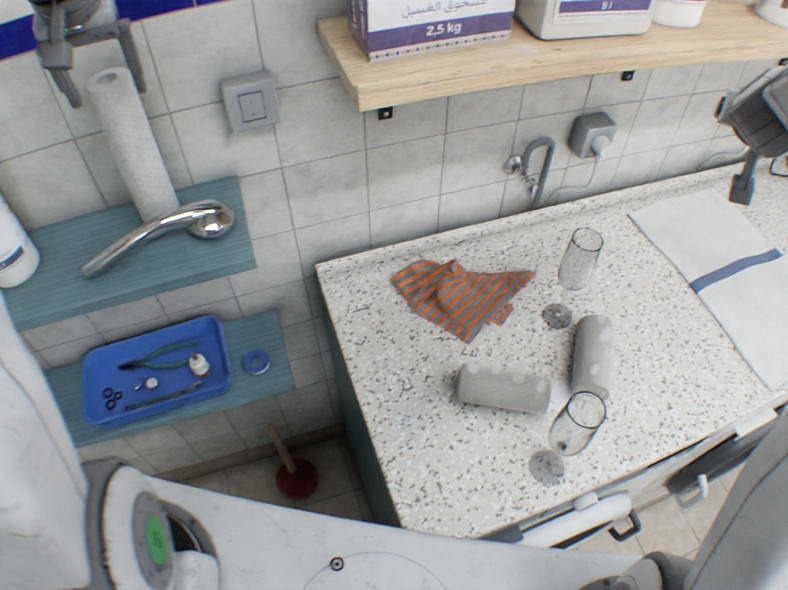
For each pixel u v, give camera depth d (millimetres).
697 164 1285
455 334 979
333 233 1049
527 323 997
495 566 373
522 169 1024
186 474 1657
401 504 788
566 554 378
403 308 1016
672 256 1100
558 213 1160
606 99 1008
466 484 808
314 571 369
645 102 1049
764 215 1199
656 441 847
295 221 990
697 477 1188
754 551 180
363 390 909
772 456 204
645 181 1264
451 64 625
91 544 236
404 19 594
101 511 255
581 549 1553
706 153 1261
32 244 729
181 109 740
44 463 217
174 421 1006
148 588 261
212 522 389
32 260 720
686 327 991
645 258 1102
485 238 1131
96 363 1043
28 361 229
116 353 1051
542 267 1083
